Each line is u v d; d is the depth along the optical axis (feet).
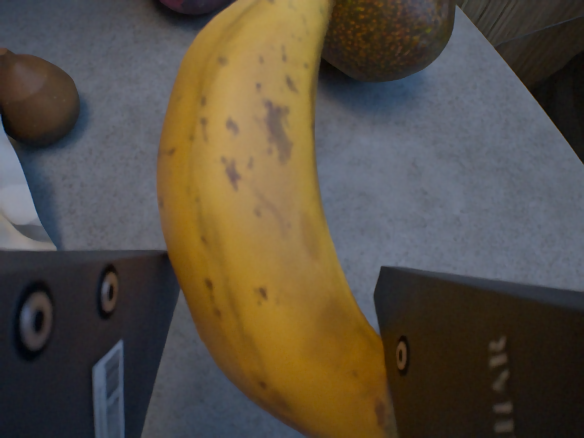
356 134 0.785
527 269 0.725
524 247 0.739
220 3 0.781
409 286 0.284
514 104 0.852
